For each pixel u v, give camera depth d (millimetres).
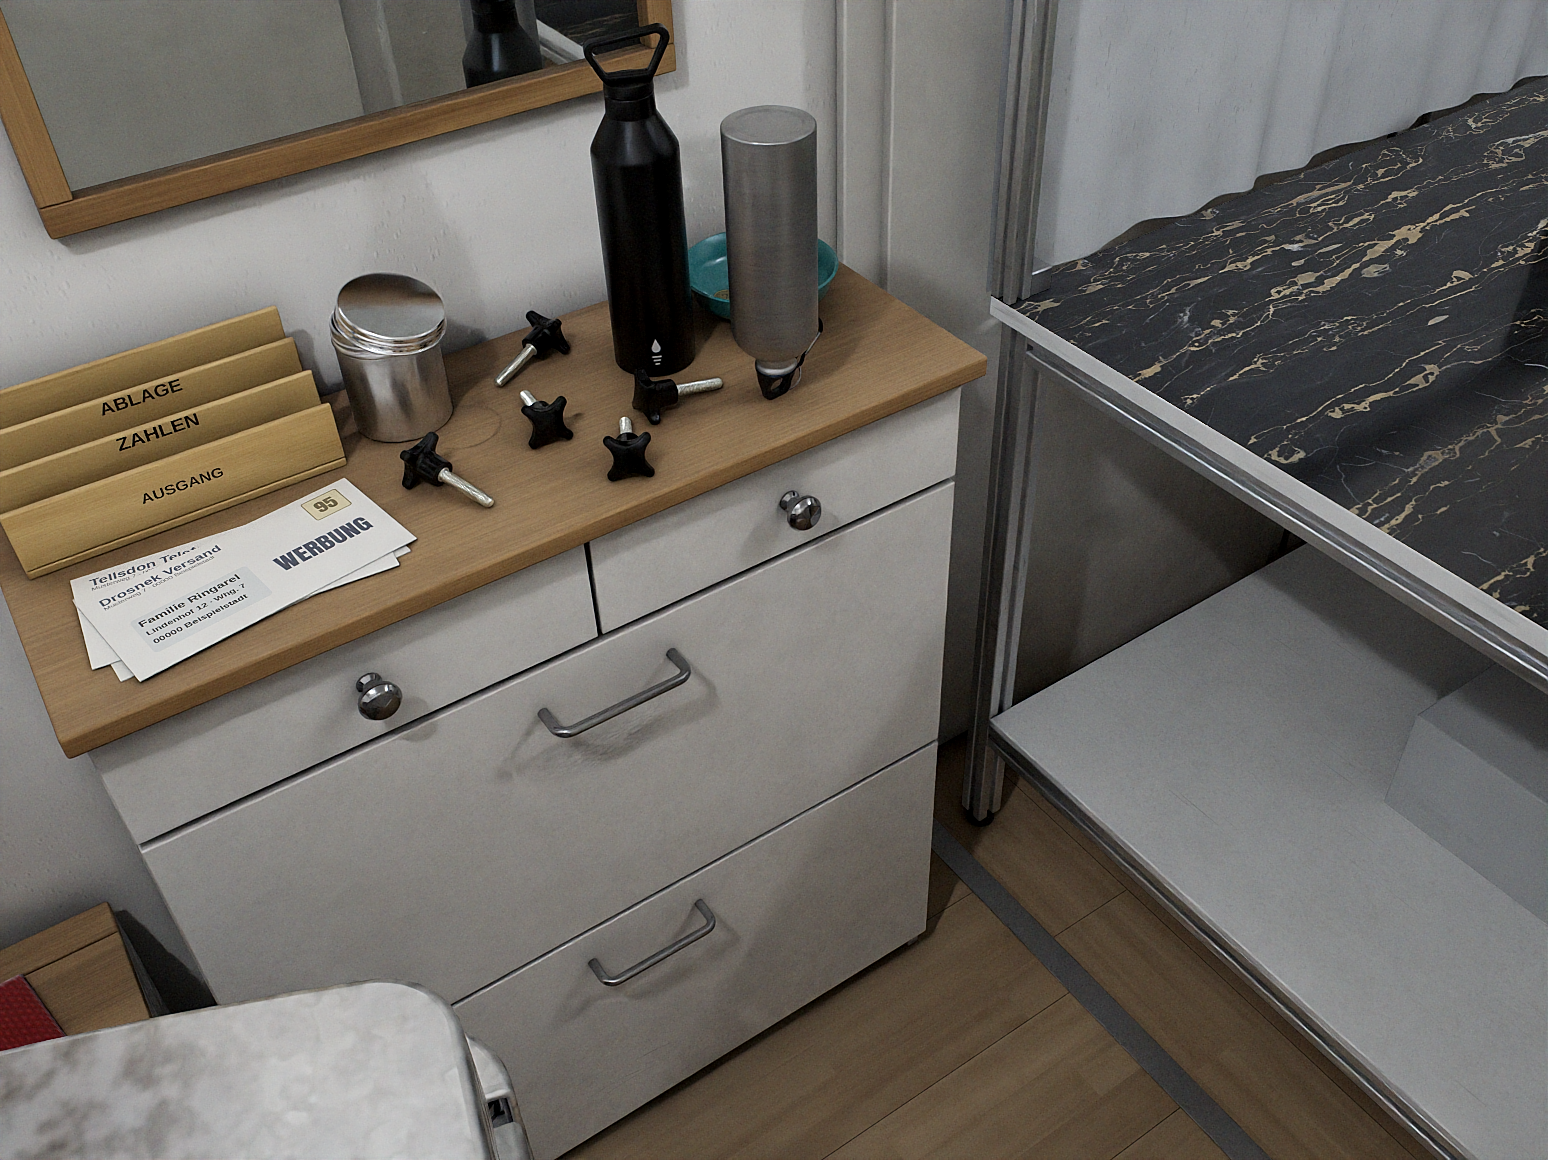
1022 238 1427
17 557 1069
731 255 1102
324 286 1196
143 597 1022
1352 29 1627
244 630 997
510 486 1119
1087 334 1413
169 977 1520
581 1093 1555
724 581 1246
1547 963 1541
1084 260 1531
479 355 1274
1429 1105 1420
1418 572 1146
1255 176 1652
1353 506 1187
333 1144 646
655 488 1111
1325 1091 1681
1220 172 1618
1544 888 1561
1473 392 1312
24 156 993
